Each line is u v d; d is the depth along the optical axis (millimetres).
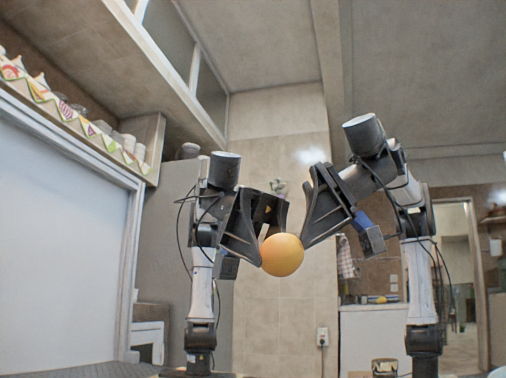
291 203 2413
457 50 2146
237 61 2492
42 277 721
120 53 1545
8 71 978
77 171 877
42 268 725
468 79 2447
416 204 694
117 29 1385
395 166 505
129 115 2126
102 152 1548
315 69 2546
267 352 2113
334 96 2431
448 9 1799
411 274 676
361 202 3844
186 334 767
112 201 1025
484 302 3048
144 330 1430
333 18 1701
